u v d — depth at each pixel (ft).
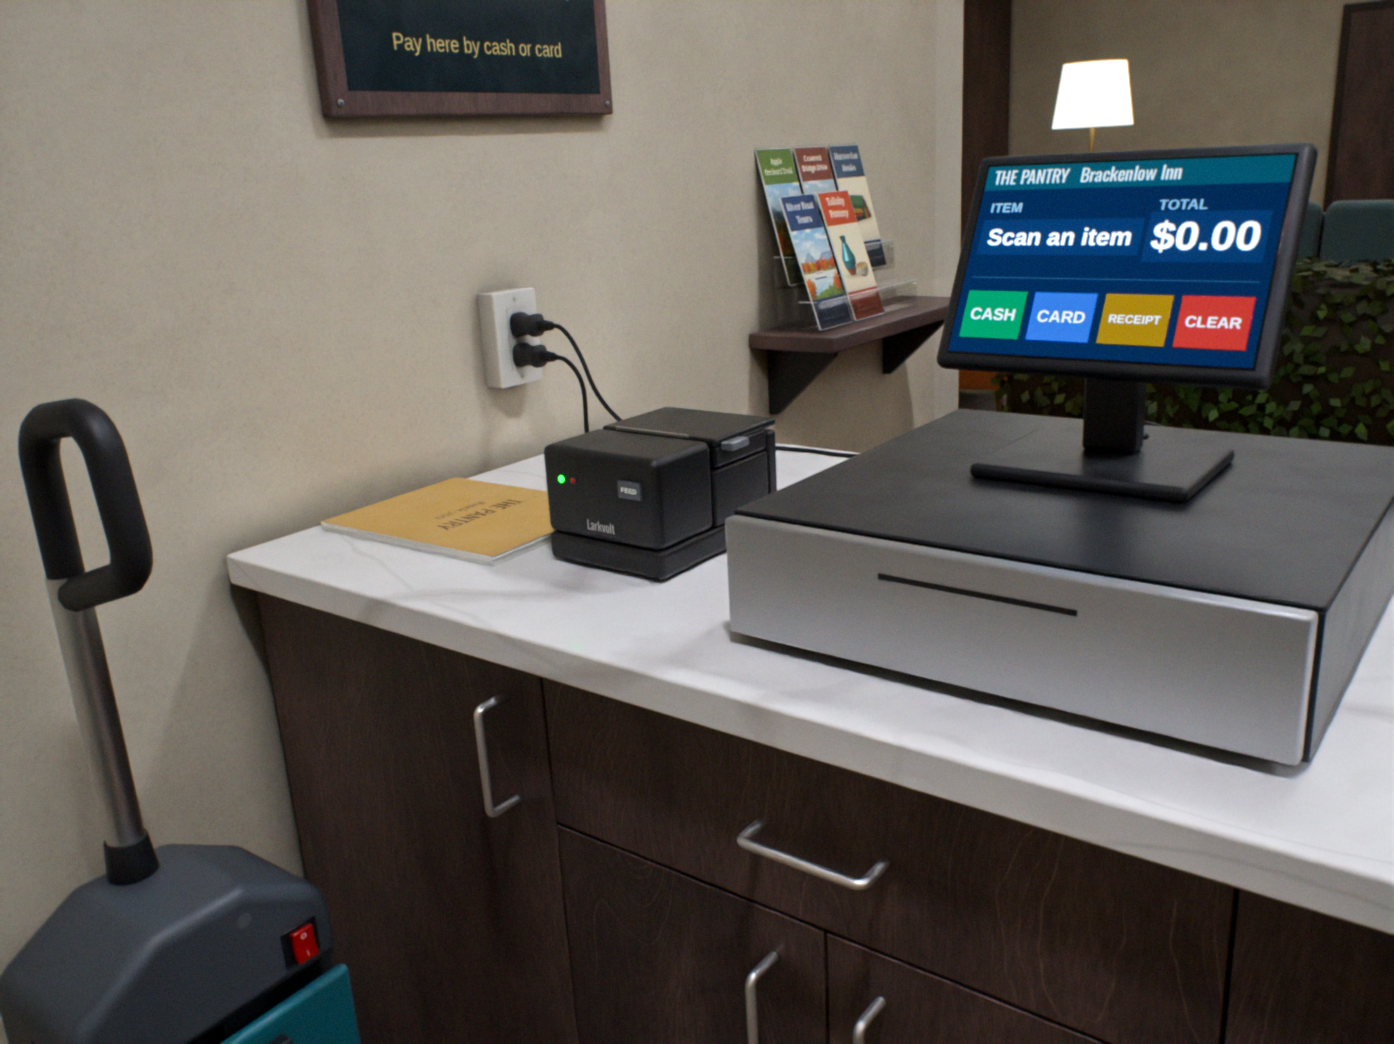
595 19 4.949
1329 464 3.044
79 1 3.367
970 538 2.624
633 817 3.150
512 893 3.589
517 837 3.495
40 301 3.395
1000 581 2.476
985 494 2.946
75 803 3.683
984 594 2.506
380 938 4.157
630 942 3.303
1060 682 2.455
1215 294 2.769
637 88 5.304
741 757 2.848
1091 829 2.228
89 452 2.638
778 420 6.623
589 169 5.129
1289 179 2.731
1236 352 2.714
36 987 2.969
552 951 3.543
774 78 6.138
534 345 4.735
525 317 4.704
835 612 2.760
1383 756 2.295
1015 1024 2.564
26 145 3.308
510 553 3.721
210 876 3.198
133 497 2.691
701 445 3.496
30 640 3.504
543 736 3.291
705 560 3.621
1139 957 2.333
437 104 4.355
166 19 3.572
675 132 5.559
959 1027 2.662
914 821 2.581
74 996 2.902
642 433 3.700
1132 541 2.548
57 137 3.370
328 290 4.159
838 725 2.539
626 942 3.314
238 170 3.826
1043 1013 2.511
